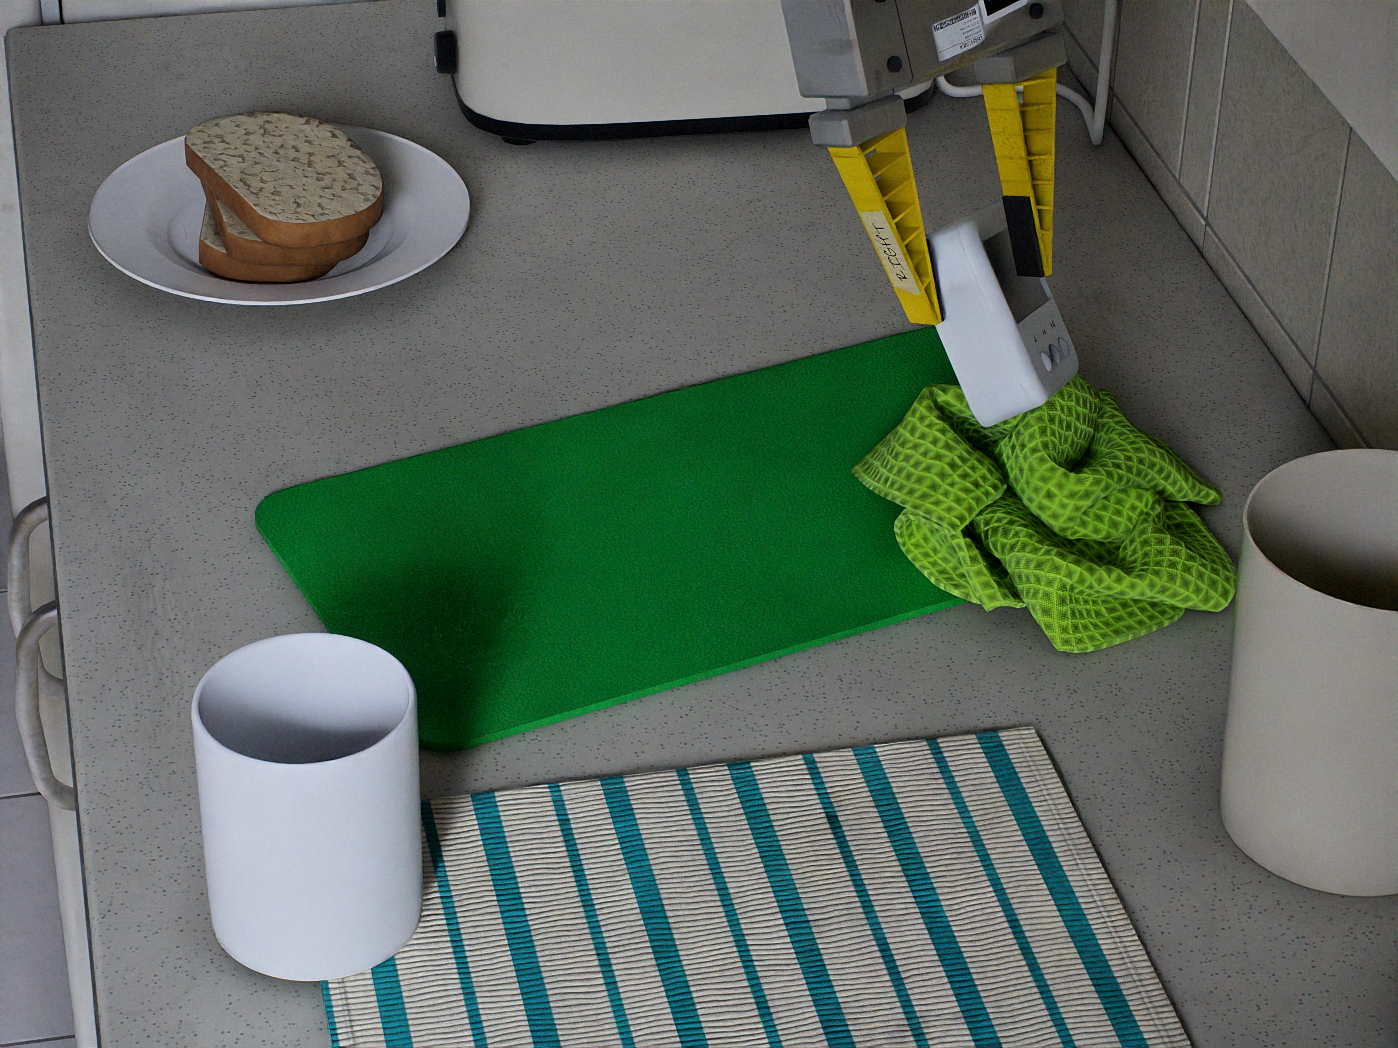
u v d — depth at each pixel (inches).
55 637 84.08
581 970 47.02
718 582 55.28
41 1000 98.08
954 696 53.03
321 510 56.86
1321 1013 46.85
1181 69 65.97
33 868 103.19
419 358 61.59
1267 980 47.42
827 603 54.83
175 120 69.62
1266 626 47.25
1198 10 64.78
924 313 47.15
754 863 49.11
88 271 64.09
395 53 72.58
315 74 71.61
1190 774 51.44
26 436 80.53
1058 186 67.96
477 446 58.71
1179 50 65.97
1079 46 72.35
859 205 46.59
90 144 68.61
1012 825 50.00
